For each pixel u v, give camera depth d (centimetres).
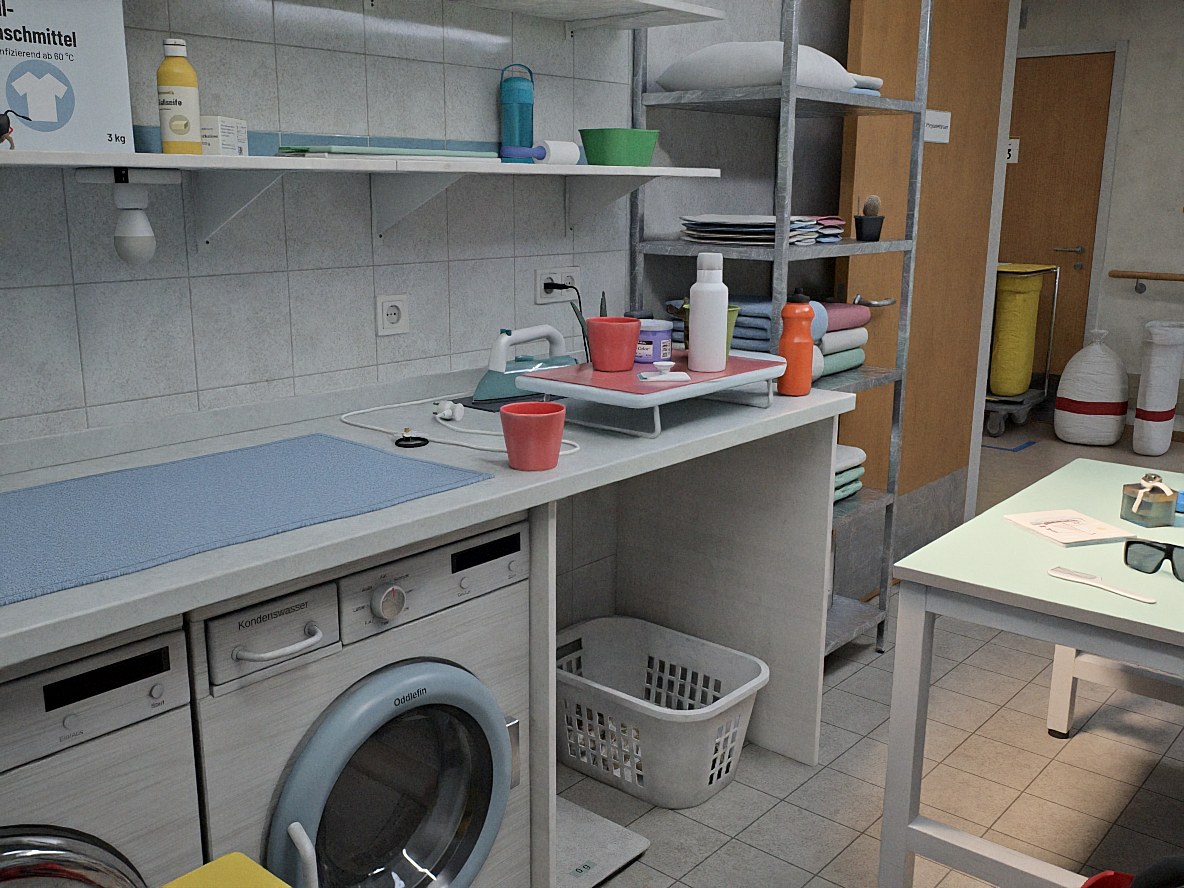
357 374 222.9
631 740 247.9
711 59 265.7
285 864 149.5
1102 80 606.8
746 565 270.2
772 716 272.9
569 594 285.1
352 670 158.1
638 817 245.6
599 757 257.4
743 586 271.9
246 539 141.1
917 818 205.3
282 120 201.2
